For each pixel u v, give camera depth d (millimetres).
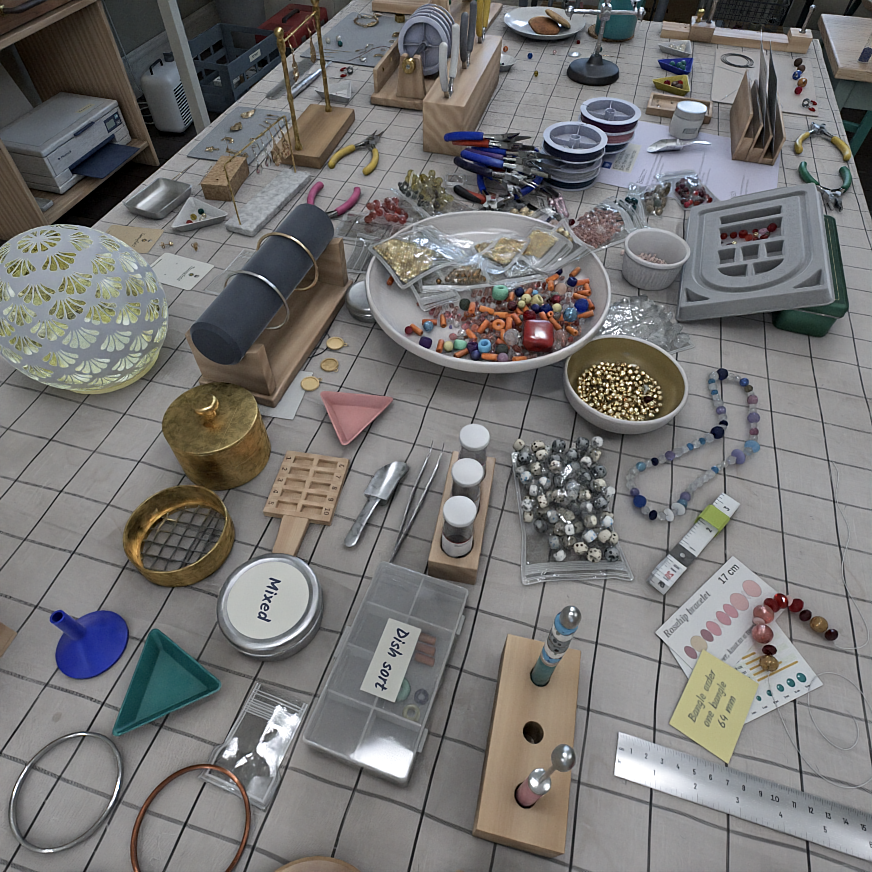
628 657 419
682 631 430
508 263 617
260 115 928
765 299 593
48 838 350
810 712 397
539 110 956
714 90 1005
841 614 441
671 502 500
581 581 455
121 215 756
